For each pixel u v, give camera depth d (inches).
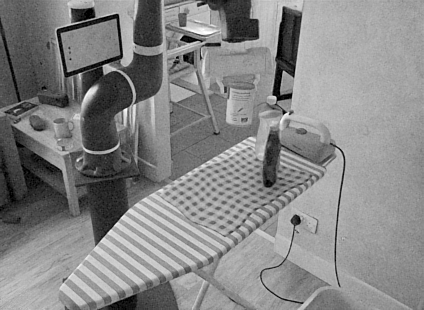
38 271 97.61
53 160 107.39
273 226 110.03
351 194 83.63
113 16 63.79
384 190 78.86
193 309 70.55
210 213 58.81
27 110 117.28
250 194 62.28
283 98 157.24
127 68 65.90
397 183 76.75
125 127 112.81
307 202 91.38
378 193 79.85
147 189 121.74
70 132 109.86
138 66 66.45
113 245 53.85
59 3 122.17
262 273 97.53
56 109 120.16
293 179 65.33
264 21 185.78
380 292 87.92
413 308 84.67
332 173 84.58
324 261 94.22
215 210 59.33
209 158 134.83
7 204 116.04
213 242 54.41
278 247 101.44
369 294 89.43
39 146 109.40
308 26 76.36
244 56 51.69
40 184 123.13
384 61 70.29
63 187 114.35
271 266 99.24
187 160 133.78
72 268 98.28
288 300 91.54
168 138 120.72
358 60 72.90
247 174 66.26
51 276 96.45
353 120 77.50
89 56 62.92
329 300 81.29
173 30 137.43
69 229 108.43
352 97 75.99
